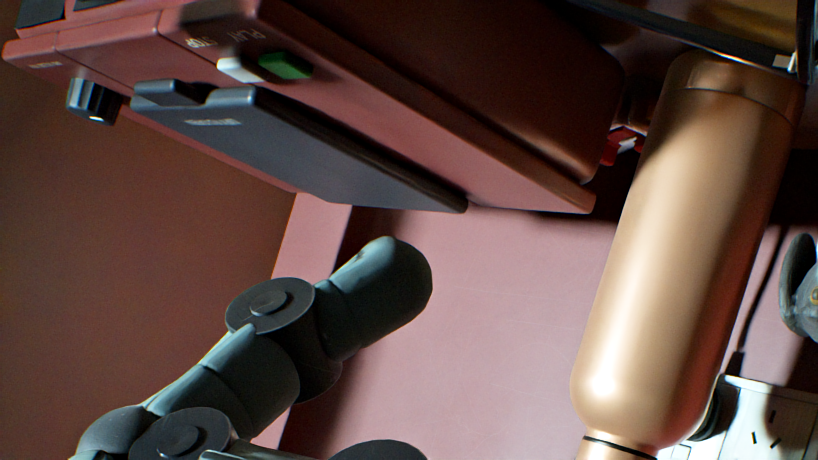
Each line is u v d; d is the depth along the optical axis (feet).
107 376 2.549
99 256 2.456
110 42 1.593
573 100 1.642
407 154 1.708
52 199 2.340
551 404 2.296
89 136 2.365
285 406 0.564
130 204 2.480
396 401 2.642
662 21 1.313
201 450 0.485
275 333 0.548
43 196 2.323
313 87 1.487
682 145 1.588
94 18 1.677
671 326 1.577
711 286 1.583
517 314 2.416
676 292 1.575
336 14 1.336
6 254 2.296
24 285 2.342
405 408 2.614
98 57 1.708
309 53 1.336
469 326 2.515
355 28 1.360
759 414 1.916
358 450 0.457
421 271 0.589
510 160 1.584
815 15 1.120
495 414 2.403
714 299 1.589
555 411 2.284
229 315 0.566
